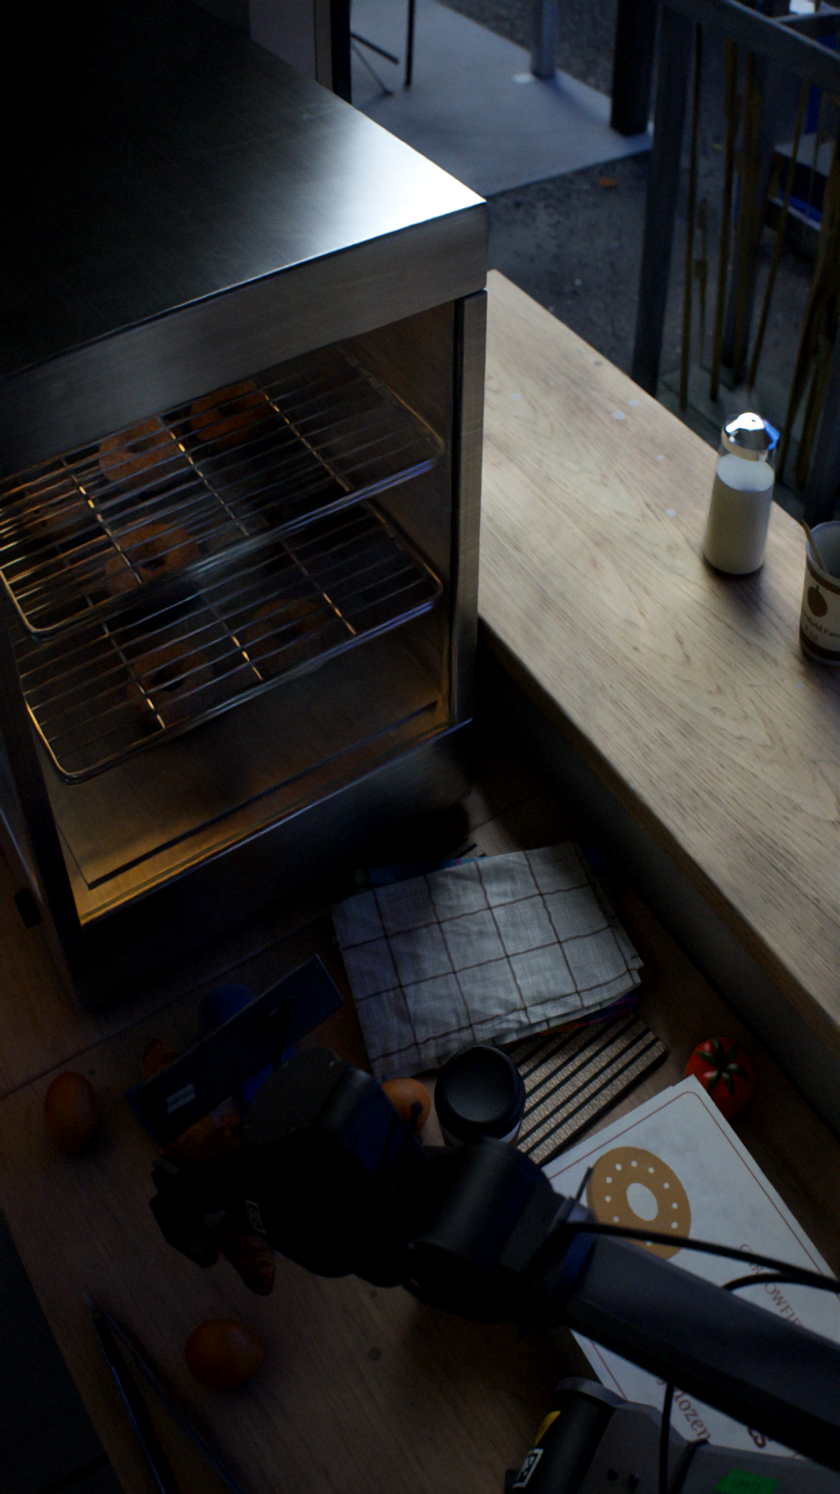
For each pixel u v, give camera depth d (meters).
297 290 0.825
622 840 1.185
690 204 2.907
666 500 1.322
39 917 1.093
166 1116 0.689
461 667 1.125
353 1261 0.648
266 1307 0.945
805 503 2.995
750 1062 1.031
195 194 0.882
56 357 0.753
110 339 0.767
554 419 1.409
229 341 0.817
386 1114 0.626
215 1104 0.702
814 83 2.320
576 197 4.046
